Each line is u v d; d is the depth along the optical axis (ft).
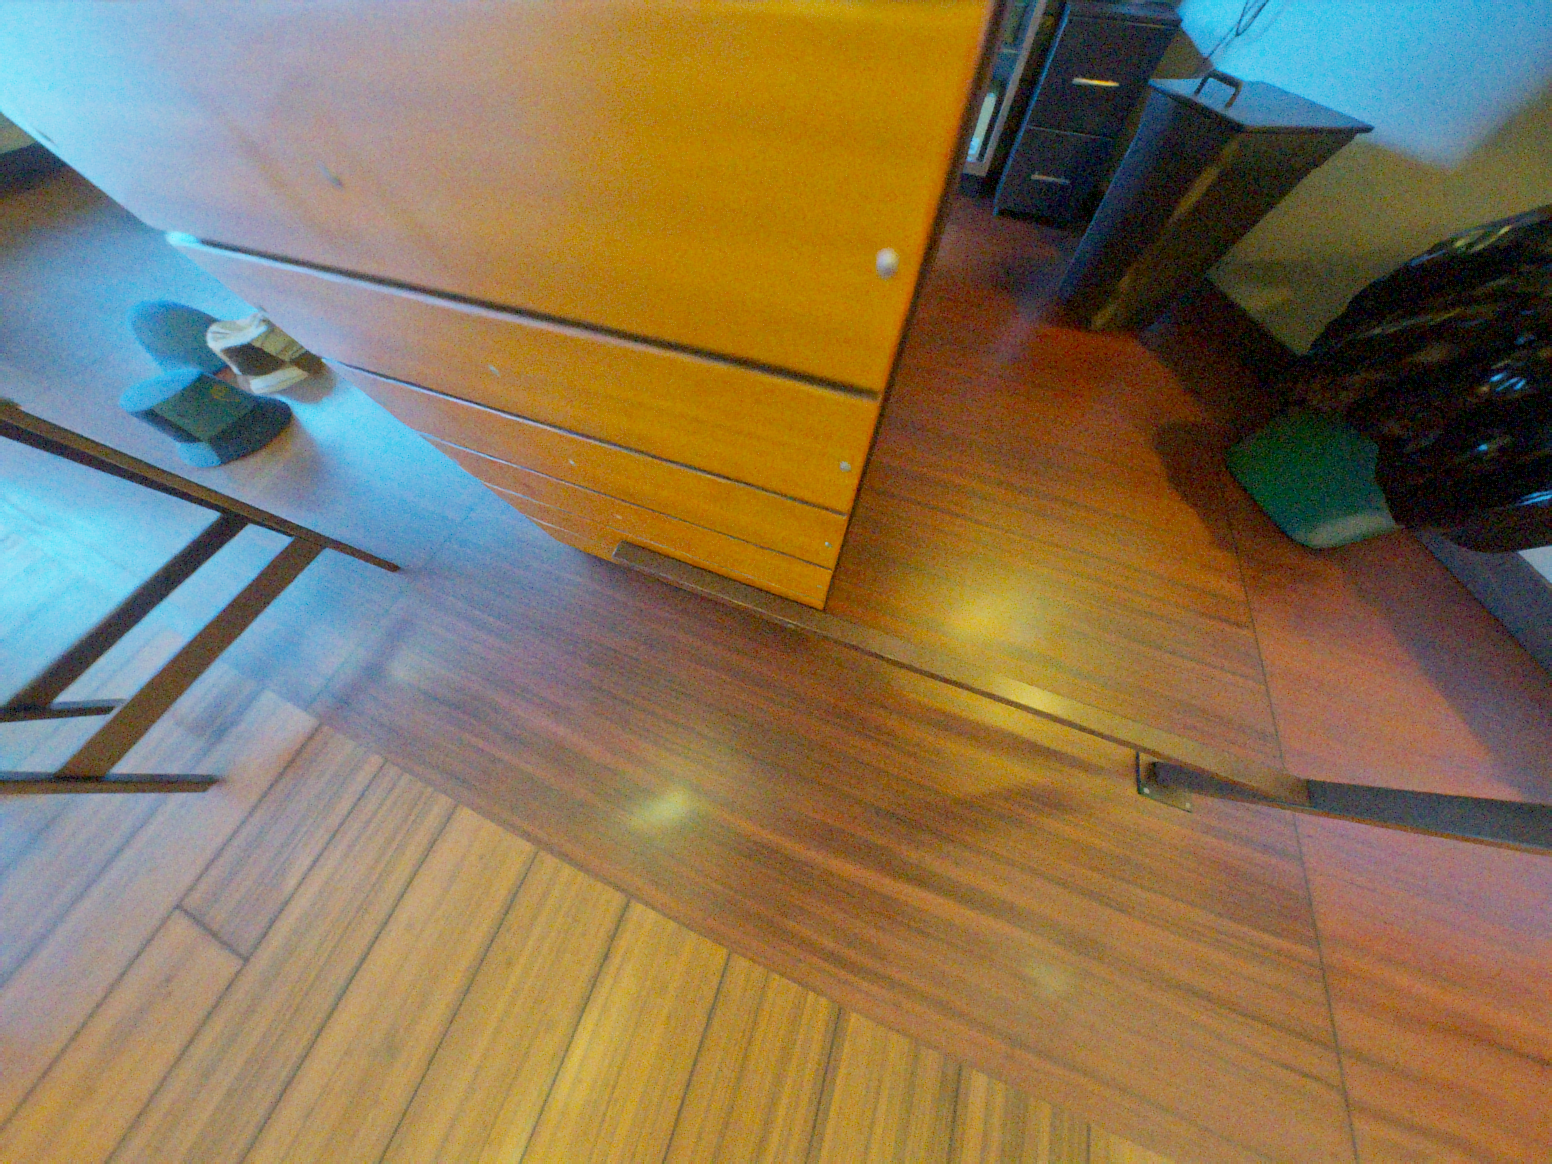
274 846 1.594
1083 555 2.274
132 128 0.522
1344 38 2.335
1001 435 2.731
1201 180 2.284
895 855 1.600
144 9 0.367
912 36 0.230
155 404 2.324
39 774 1.319
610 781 1.732
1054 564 2.246
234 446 2.631
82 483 2.570
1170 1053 1.300
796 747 1.801
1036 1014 1.359
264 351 2.915
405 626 2.074
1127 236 2.810
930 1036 1.337
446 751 1.783
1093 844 1.606
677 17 0.257
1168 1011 1.353
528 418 0.944
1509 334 1.399
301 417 2.865
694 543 1.319
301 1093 1.251
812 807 1.686
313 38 0.342
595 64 0.294
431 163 0.417
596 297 0.511
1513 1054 1.261
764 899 1.532
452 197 0.447
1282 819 1.632
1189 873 1.550
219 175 0.548
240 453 2.653
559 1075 1.289
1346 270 2.496
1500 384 1.414
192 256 0.799
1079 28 3.046
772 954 1.450
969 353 3.170
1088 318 3.291
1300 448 2.182
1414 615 2.078
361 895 1.521
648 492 1.062
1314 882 1.523
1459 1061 1.260
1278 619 2.075
